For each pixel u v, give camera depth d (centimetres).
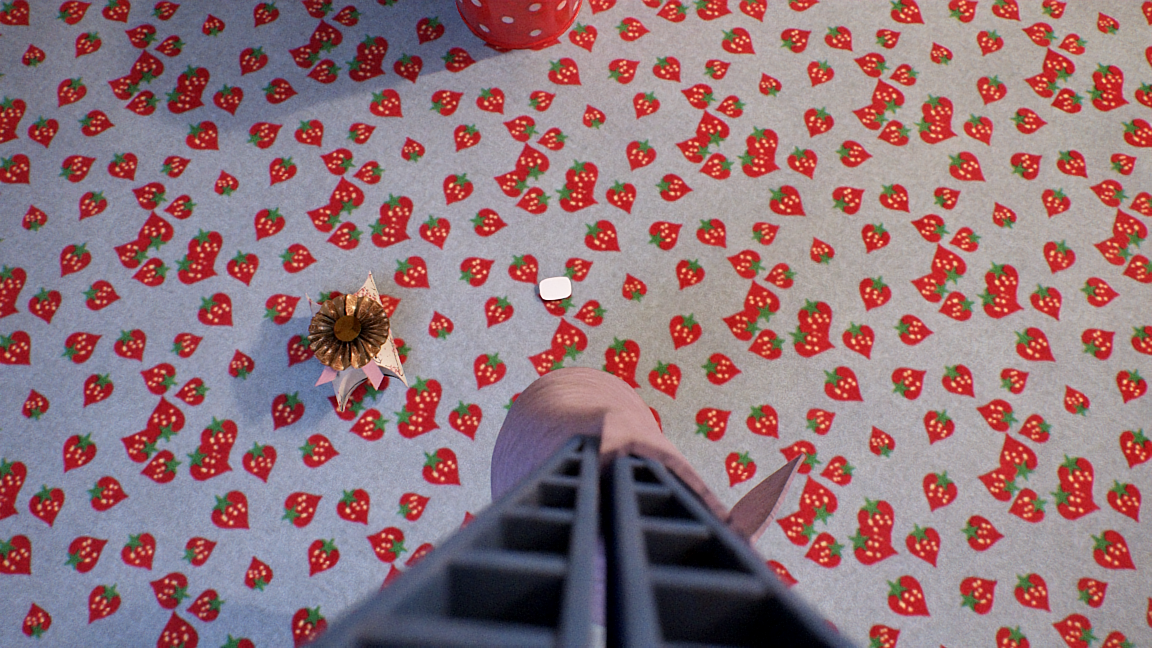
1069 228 59.1
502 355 56.2
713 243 58.7
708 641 5.8
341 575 51.9
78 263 58.1
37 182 60.0
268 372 55.8
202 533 52.6
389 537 52.6
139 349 56.3
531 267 58.1
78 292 57.5
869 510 53.2
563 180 60.2
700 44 63.7
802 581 51.8
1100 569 52.1
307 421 54.8
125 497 53.3
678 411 55.1
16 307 57.1
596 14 64.5
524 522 7.1
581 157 60.7
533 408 23.1
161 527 52.7
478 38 63.8
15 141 61.0
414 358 56.1
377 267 58.1
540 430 18.2
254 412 55.0
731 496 53.4
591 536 6.6
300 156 60.7
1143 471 54.0
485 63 63.1
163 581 51.7
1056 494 53.5
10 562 52.1
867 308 57.3
